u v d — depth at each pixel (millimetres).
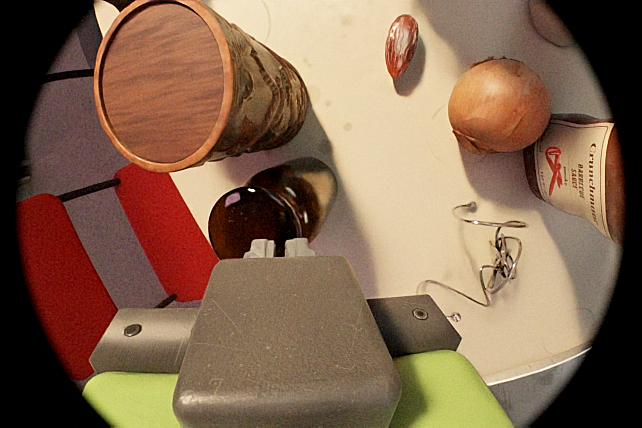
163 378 52
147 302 1473
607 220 132
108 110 143
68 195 573
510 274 210
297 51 246
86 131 1220
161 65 129
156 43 126
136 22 124
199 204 318
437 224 267
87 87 1147
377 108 247
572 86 203
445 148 245
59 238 530
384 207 273
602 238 233
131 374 52
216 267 57
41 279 472
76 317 521
